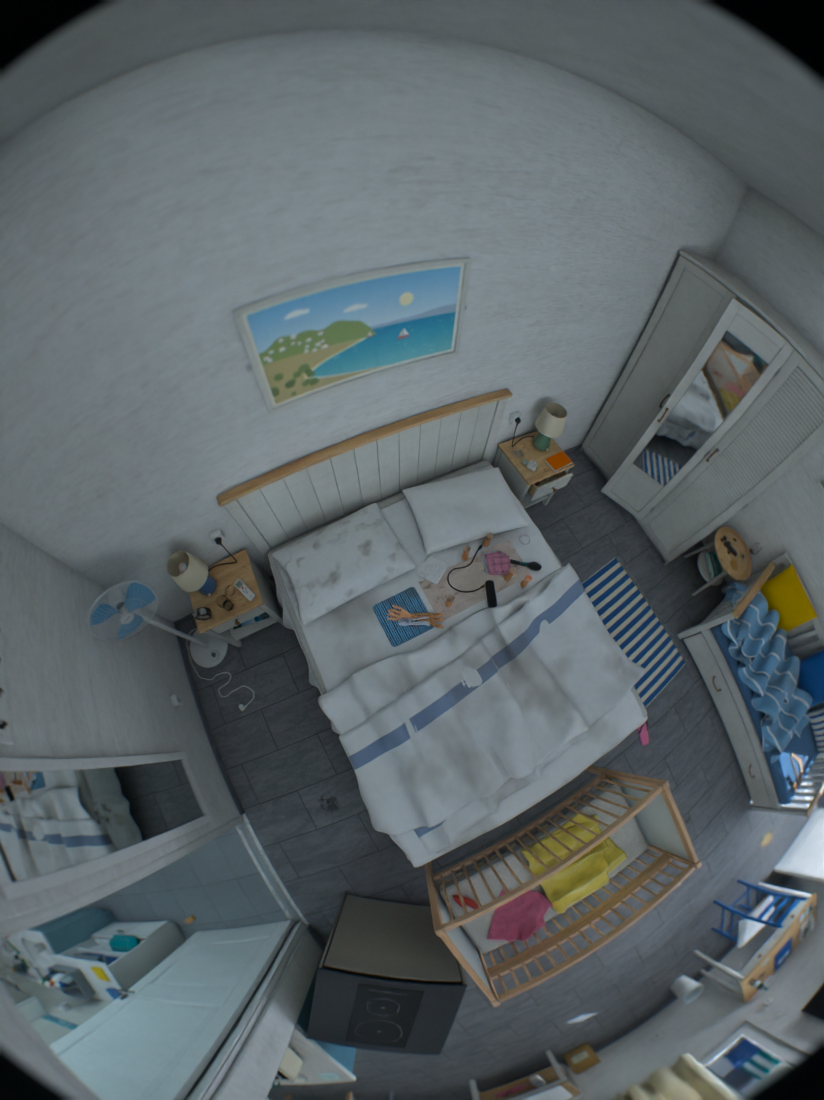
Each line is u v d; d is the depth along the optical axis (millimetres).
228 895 1612
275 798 1960
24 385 614
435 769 1588
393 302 1137
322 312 1055
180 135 320
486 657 1760
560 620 1933
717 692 2084
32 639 916
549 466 2321
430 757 1629
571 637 1894
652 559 2675
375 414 1659
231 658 2327
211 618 1874
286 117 399
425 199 788
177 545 1717
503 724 1638
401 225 859
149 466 1221
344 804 1967
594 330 1703
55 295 486
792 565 1723
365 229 832
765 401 1255
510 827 1901
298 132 456
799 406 1053
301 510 1974
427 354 1446
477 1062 862
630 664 1851
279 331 1043
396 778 1591
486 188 791
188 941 1248
